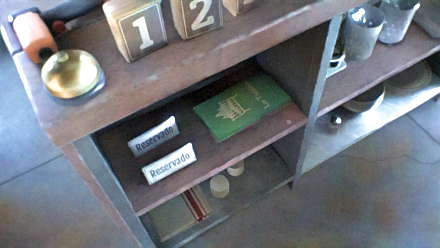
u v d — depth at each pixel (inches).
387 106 59.15
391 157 59.65
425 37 48.40
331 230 53.69
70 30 25.99
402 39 48.34
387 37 47.29
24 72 23.92
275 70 45.01
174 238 48.98
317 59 35.51
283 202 56.17
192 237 49.44
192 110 43.35
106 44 25.04
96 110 22.78
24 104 67.71
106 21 26.25
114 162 40.01
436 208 54.93
